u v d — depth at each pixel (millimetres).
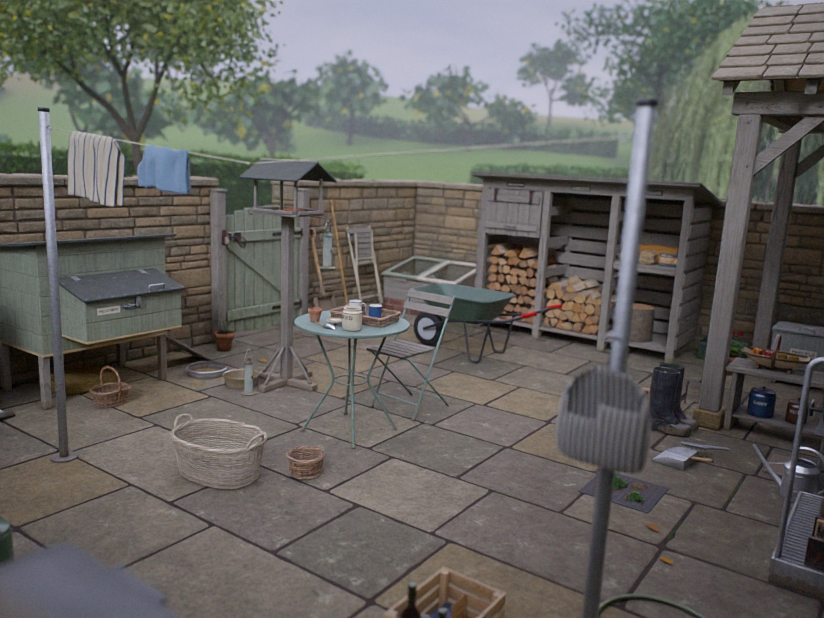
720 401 4939
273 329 7261
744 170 4602
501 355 6648
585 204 7510
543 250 7182
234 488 3723
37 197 5127
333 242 7803
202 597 2806
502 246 7666
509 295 6615
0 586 1348
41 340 4625
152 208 5895
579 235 7598
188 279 6298
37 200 5117
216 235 6366
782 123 5254
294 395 5254
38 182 5080
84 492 3621
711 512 3717
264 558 3099
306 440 4422
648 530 3499
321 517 3479
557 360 6562
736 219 4672
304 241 7273
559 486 3942
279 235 6989
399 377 5815
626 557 3243
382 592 2899
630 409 1998
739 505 3813
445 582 2691
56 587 1352
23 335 4756
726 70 4499
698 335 7189
